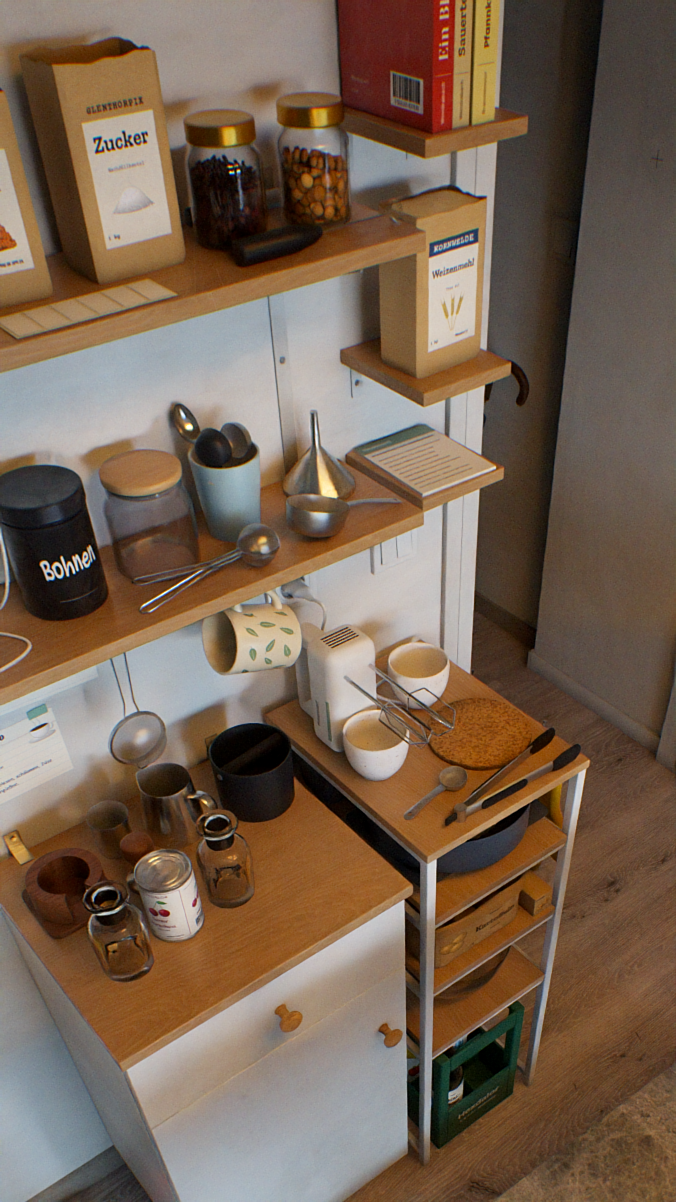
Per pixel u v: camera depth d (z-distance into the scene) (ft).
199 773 4.886
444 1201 6.440
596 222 7.043
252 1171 5.149
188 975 4.108
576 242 7.529
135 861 4.240
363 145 3.674
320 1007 4.609
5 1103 5.570
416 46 3.158
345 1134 5.600
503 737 4.805
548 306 8.046
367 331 4.141
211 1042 4.213
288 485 4.159
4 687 3.378
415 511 4.111
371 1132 5.810
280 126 3.453
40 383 3.451
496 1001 5.849
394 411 4.466
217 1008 4.035
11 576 3.793
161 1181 5.051
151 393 3.719
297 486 4.129
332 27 3.372
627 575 8.429
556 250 7.682
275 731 4.651
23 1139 5.862
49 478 3.431
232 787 4.500
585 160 7.175
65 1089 5.834
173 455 3.920
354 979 4.654
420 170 3.872
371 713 4.634
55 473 3.453
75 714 4.343
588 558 8.683
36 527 3.352
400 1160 6.622
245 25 3.205
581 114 7.028
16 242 2.857
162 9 3.040
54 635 3.566
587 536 8.566
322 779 5.025
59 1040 5.545
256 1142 4.991
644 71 6.272
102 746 4.537
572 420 8.076
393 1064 5.458
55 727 4.312
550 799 5.196
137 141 2.891
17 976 5.051
